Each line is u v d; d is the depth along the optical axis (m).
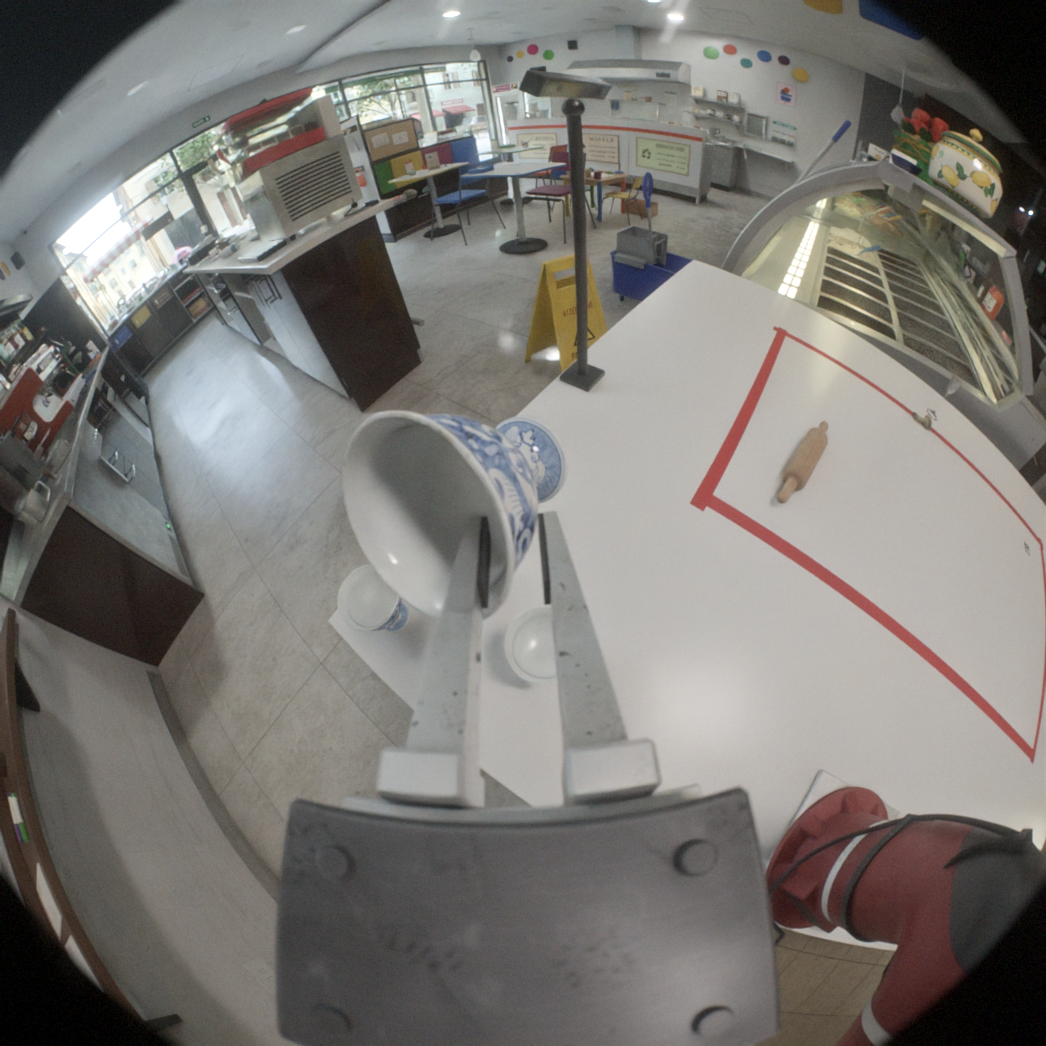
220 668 1.200
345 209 1.253
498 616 0.464
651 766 0.063
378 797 0.961
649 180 1.279
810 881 0.198
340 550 1.414
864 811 0.248
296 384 2.036
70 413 0.909
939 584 0.382
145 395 2.534
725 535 0.482
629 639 0.433
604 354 0.681
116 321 2.315
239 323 2.212
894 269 1.162
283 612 1.306
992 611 0.322
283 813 0.914
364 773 1.002
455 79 14.372
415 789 0.061
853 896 0.131
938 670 0.319
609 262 2.383
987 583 0.349
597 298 1.411
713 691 0.389
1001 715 0.225
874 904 0.100
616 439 0.576
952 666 0.312
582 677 0.085
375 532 0.152
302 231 1.185
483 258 2.596
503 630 0.455
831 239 1.364
